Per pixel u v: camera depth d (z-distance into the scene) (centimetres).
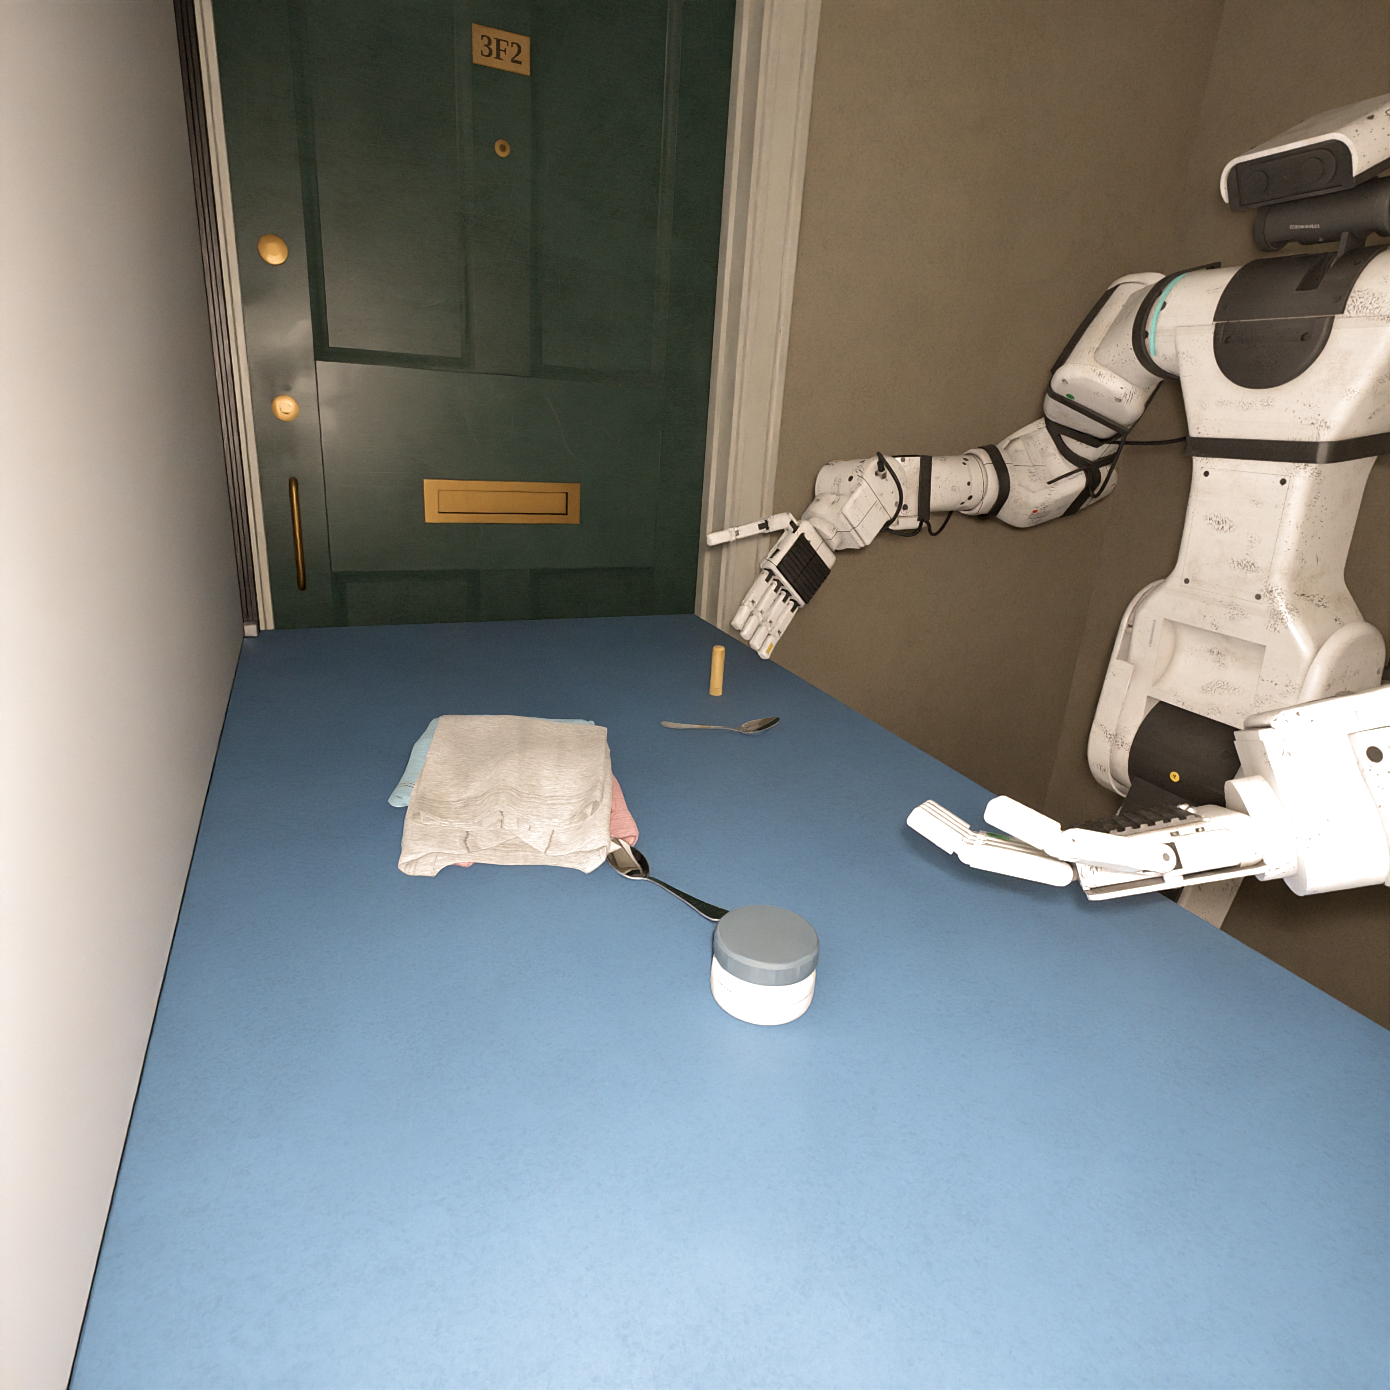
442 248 144.6
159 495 62.0
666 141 153.4
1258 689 82.1
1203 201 188.4
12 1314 26.0
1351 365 69.8
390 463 151.2
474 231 144.8
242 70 125.4
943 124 163.8
